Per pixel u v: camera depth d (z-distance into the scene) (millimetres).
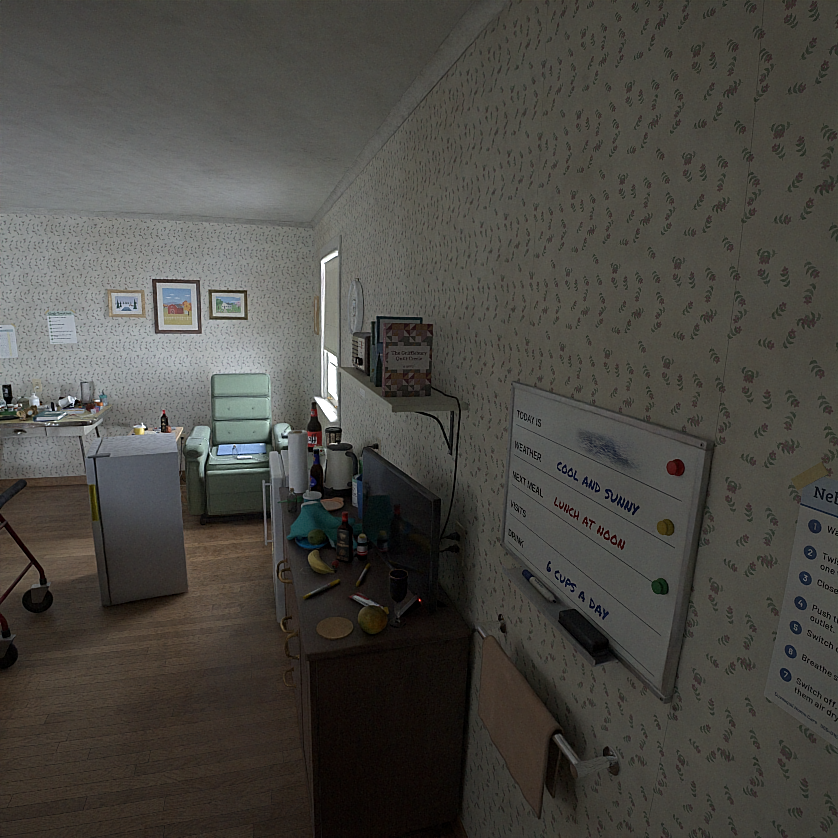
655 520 777
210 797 1752
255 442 4532
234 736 2025
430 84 1668
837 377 526
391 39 1447
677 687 750
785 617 586
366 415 2831
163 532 2908
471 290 1435
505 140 1213
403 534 1580
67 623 2684
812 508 555
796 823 567
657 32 741
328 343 4190
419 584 1496
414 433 1990
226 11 1306
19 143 2423
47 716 2054
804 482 563
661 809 780
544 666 1117
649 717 807
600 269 899
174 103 1948
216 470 3921
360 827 1496
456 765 1552
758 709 620
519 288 1177
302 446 2421
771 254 593
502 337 1266
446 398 1546
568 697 1029
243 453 4184
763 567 615
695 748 716
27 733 1959
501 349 1273
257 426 4523
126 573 2861
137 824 1632
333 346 3935
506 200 1220
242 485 3940
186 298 4719
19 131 2245
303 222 4846
